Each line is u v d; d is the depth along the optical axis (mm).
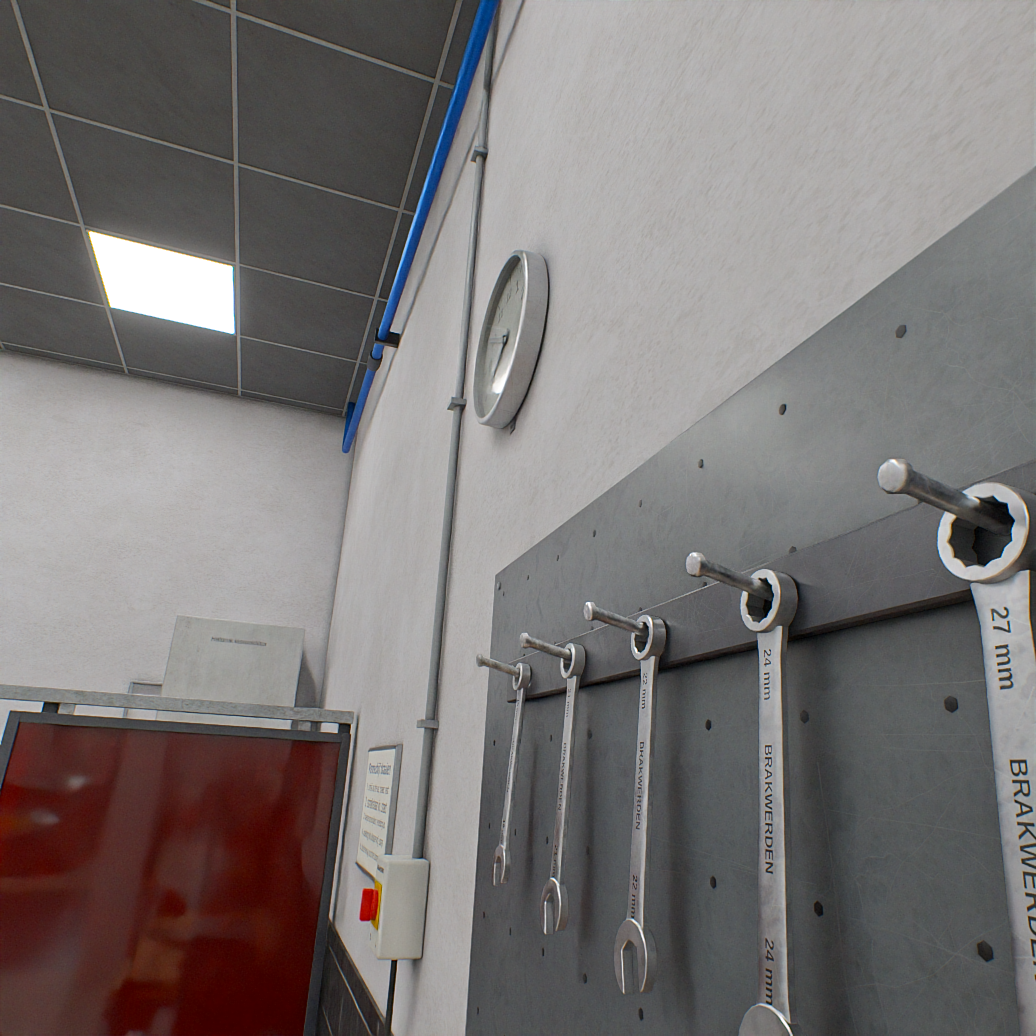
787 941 377
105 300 3534
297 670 3667
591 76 1130
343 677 3117
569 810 719
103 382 4157
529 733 855
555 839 666
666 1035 513
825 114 556
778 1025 366
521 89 1595
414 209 2858
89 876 2095
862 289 488
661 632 570
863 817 381
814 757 421
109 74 2370
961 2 446
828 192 538
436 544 1693
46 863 2072
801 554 440
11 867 2044
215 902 2176
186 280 3346
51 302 3580
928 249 400
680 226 759
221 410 4331
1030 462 313
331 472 4440
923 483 303
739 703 493
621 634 646
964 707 337
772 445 503
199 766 2265
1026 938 265
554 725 788
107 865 2117
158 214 2962
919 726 358
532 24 1593
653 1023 530
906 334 405
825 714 418
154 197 2874
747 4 699
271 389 4284
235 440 4306
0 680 3587
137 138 2606
